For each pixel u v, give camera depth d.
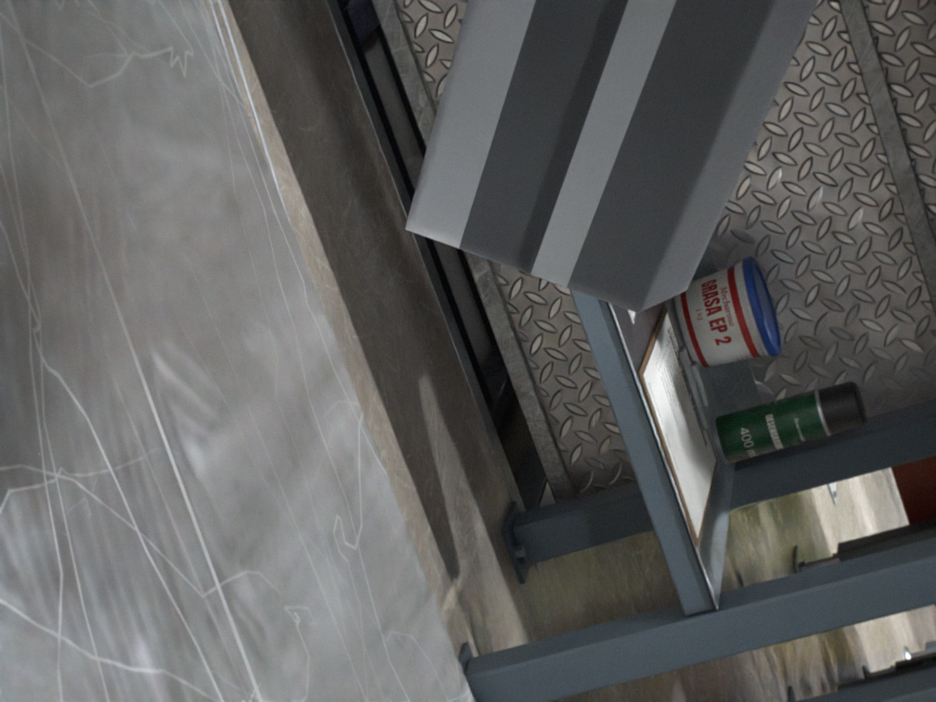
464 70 0.110
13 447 0.096
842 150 3.146
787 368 3.260
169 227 0.120
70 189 0.109
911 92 3.106
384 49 4.037
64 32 0.114
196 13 0.134
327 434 0.135
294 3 3.020
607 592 3.793
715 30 0.104
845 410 3.045
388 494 0.144
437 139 0.115
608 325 2.687
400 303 3.101
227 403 0.121
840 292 3.211
